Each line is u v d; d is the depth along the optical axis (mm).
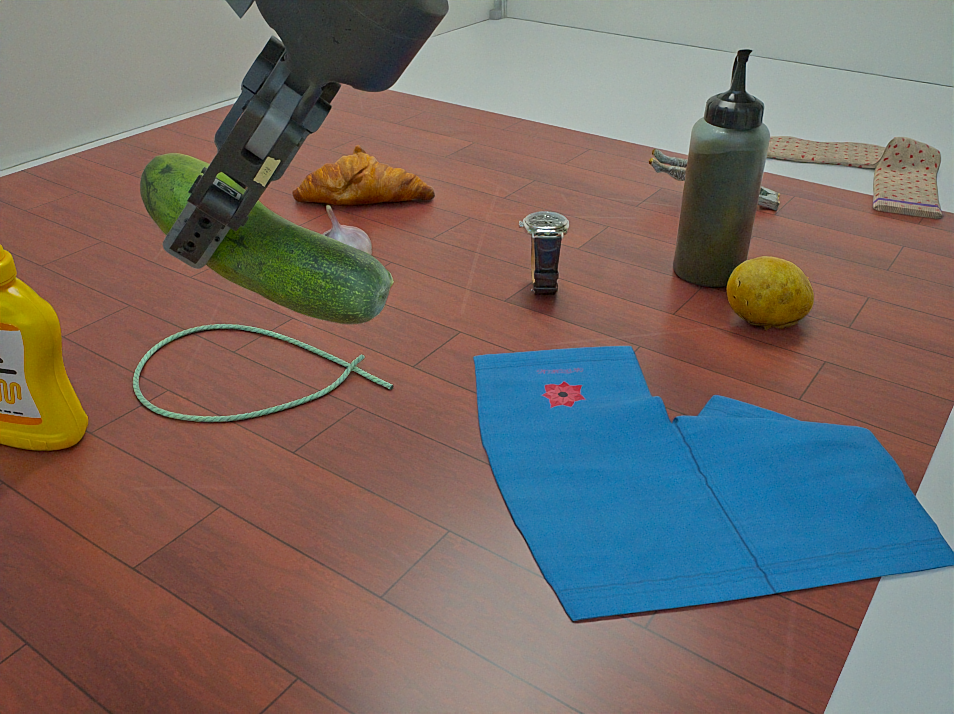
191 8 1268
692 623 518
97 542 569
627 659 496
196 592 534
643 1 1702
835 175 1125
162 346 767
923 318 820
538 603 529
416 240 951
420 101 1372
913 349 774
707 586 539
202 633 508
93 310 819
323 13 366
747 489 610
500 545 569
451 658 495
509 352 764
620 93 1420
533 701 472
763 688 481
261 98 364
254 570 549
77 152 1171
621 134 1252
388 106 1349
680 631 513
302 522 586
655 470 630
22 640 503
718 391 718
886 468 627
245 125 364
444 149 1191
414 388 717
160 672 486
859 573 549
